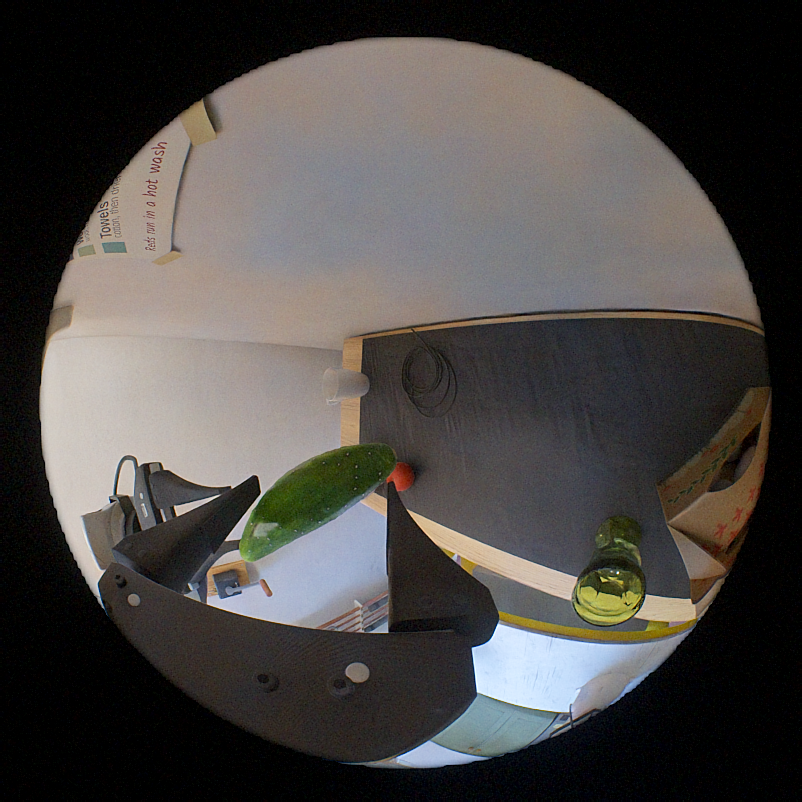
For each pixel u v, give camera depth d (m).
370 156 0.106
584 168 0.088
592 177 0.092
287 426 0.982
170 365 0.653
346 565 1.235
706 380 0.199
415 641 0.053
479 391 0.447
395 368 0.593
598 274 0.210
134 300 0.272
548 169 0.099
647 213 0.100
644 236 0.125
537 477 0.375
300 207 0.151
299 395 1.009
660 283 0.182
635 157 0.060
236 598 0.812
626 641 0.293
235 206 0.136
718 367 0.183
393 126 0.084
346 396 0.611
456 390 0.478
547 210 0.137
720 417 0.182
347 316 0.499
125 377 0.542
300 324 0.575
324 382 0.634
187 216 0.130
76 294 0.154
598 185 0.097
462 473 0.474
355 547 1.272
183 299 0.321
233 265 0.235
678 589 0.187
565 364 0.343
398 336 0.583
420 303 0.397
